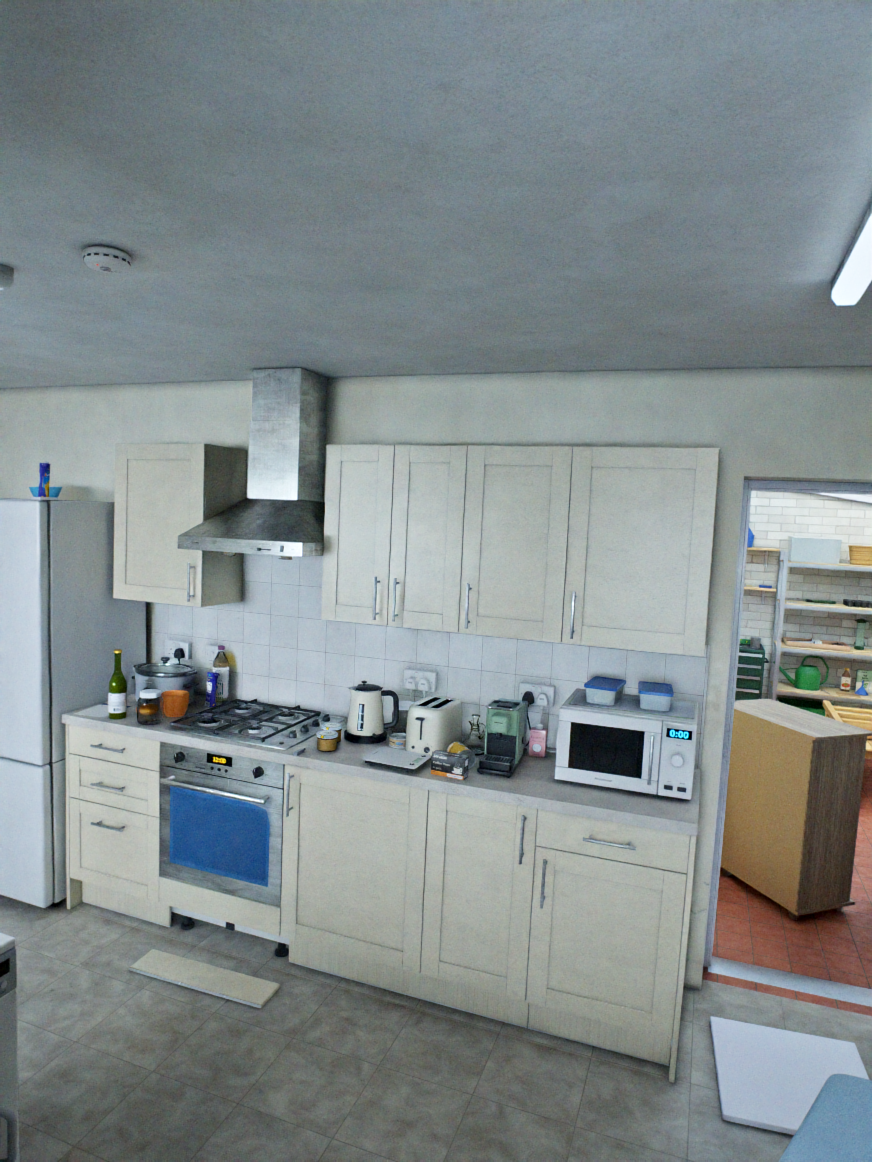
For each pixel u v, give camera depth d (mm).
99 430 3832
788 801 3535
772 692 6484
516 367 2951
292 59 999
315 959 2972
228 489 3415
